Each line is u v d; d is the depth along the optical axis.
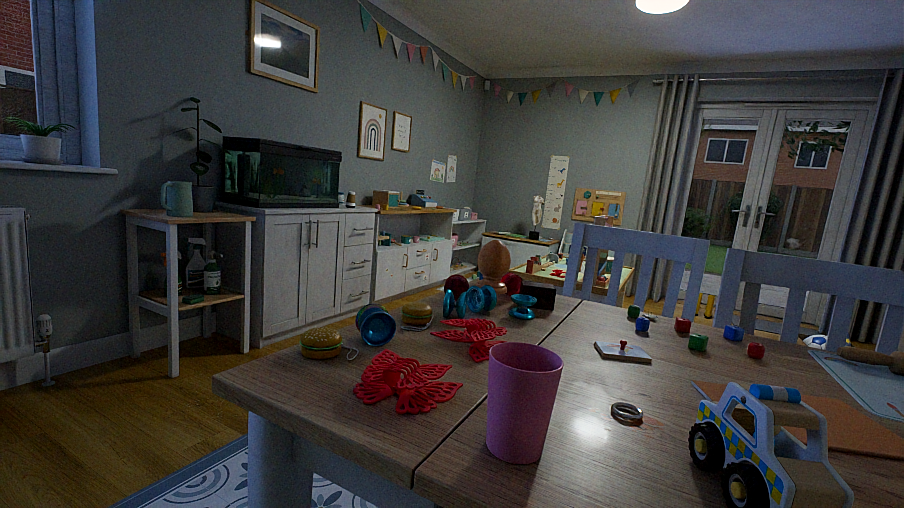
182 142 2.200
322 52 2.907
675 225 4.553
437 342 0.701
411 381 0.497
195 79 2.206
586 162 4.734
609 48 3.971
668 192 4.332
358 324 0.678
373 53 3.355
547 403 0.399
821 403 0.602
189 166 2.251
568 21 3.446
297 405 0.474
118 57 1.901
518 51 4.317
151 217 1.863
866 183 3.576
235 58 2.375
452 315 0.852
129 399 1.752
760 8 2.907
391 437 0.433
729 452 0.402
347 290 2.896
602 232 1.418
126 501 1.239
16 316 1.646
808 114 3.946
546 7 3.226
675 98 4.208
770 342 0.883
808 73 3.772
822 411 0.577
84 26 1.845
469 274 4.857
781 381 0.681
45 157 1.734
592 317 0.936
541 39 3.913
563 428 0.481
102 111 1.881
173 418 1.655
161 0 2.012
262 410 0.481
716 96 4.107
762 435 0.361
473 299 0.902
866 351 0.775
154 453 1.451
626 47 3.901
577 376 0.623
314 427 0.444
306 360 0.588
